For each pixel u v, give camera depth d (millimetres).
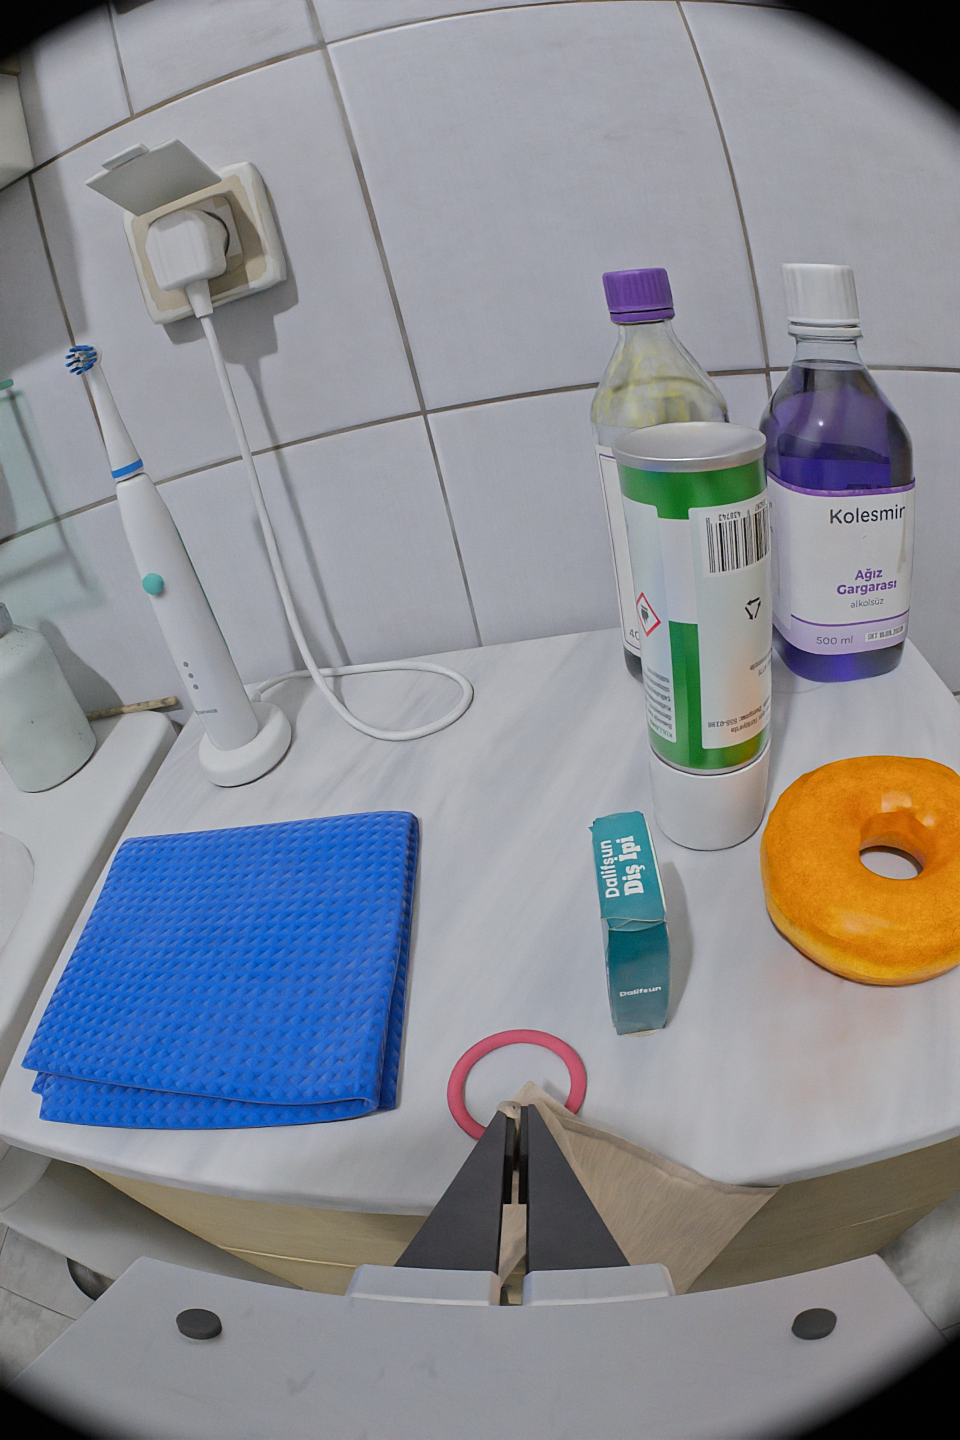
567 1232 106
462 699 402
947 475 362
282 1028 238
